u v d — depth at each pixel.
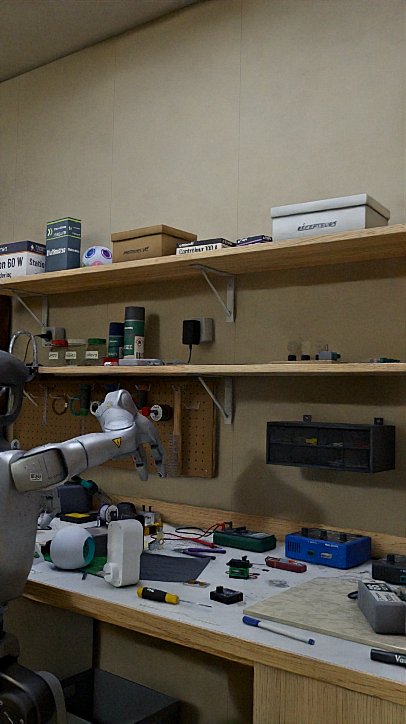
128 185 2.301
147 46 2.288
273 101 1.971
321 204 1.612
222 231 2.052
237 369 1.689
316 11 1.903
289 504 1.859
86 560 1.512
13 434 2.532
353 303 1.782
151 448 1.605
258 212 1.979
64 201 2.492
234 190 2.035
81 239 2.425
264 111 1.988
